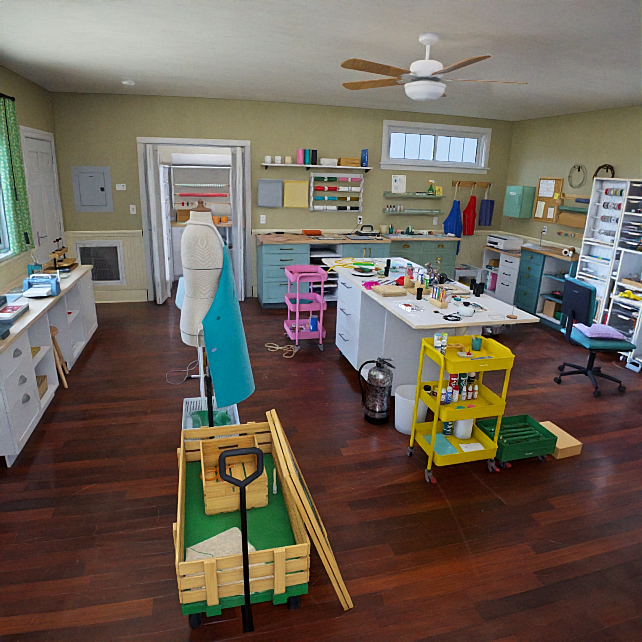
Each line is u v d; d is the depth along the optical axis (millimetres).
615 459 2865
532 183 6329
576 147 5512
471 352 2673
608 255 4687
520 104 5150
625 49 2787
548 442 2757
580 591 1902
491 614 1800
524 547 2152
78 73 4126
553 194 5940
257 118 5747
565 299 3893
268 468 2315
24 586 1836
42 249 4719
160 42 3125
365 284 3544
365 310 3711
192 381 3807
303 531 1652
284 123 5846
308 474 2672
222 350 2274
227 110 5630
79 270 4315
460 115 6335
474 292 3440
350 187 6224
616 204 4472
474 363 2389
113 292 5953
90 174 5457
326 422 3246
